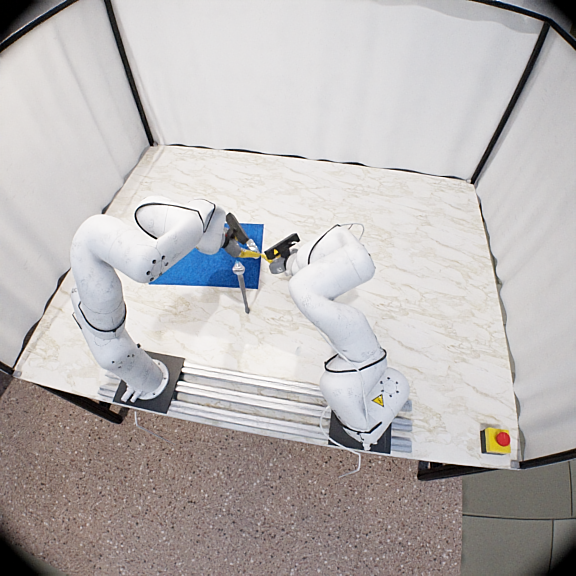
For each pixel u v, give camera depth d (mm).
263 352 1111
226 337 1139
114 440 1682
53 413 1742
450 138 1454
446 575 1363
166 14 1197
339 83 1351
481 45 1115
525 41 1063
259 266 1301
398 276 1289
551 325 925
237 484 1590
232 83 1429
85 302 627
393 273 1297
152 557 1396
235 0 1139
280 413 1005
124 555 1391
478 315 1199
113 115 1400
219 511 1521
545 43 1026
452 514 1512
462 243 1388
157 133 1683
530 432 935
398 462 1653
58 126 1116
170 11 1188
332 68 1302
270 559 1413
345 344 634
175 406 986
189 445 1685
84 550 1385
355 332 623
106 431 1705
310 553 1430
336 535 1472
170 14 1197
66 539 1404
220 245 1062
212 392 1012
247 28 1220
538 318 993
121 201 1499
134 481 1578
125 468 1610
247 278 1269
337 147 1601
